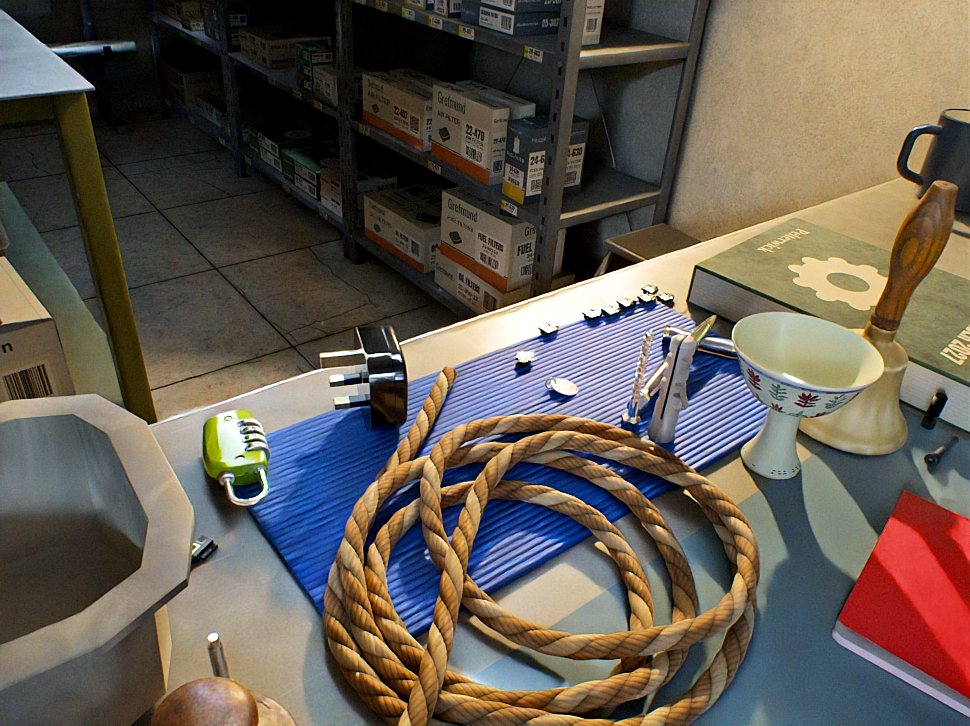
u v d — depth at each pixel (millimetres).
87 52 3571
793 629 352
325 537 376
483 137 1968
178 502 284
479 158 2009
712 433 468
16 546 340
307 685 312
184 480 407
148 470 297
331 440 438
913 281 428
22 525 338
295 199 3192
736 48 1821
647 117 2096
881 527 412
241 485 402
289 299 2487
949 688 324
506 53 2466
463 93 2017
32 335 1424
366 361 411
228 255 2721
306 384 487
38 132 3690
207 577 355
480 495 379
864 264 620
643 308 596
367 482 411
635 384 454
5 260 1621
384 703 296
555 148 1732
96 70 3768
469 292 2248
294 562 361
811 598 368
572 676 324
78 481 338
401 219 2435
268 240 2845
